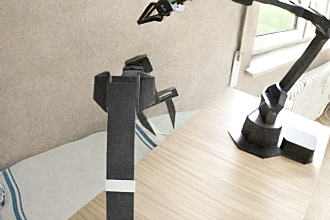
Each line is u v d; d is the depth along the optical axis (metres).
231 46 1.250
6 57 0.661
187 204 0.652
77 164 0.822
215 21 1.102
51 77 0.788
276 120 0.820
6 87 0.703
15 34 0.647
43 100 0.807
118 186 0.383
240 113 0.987
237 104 1.036
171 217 0.618
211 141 0.852
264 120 0.804
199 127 0.907
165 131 0.984
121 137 0.397
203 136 0.870
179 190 0.688
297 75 0.728
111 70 0.918
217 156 0.798
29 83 0.748
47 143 0.893
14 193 0.696
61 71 0.800
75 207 0.689
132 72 0.603
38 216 0.647
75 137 0.960
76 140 0.969
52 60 0.763
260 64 1.481
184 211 0.634
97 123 0.993
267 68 1.447
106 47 0.860
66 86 0.838
